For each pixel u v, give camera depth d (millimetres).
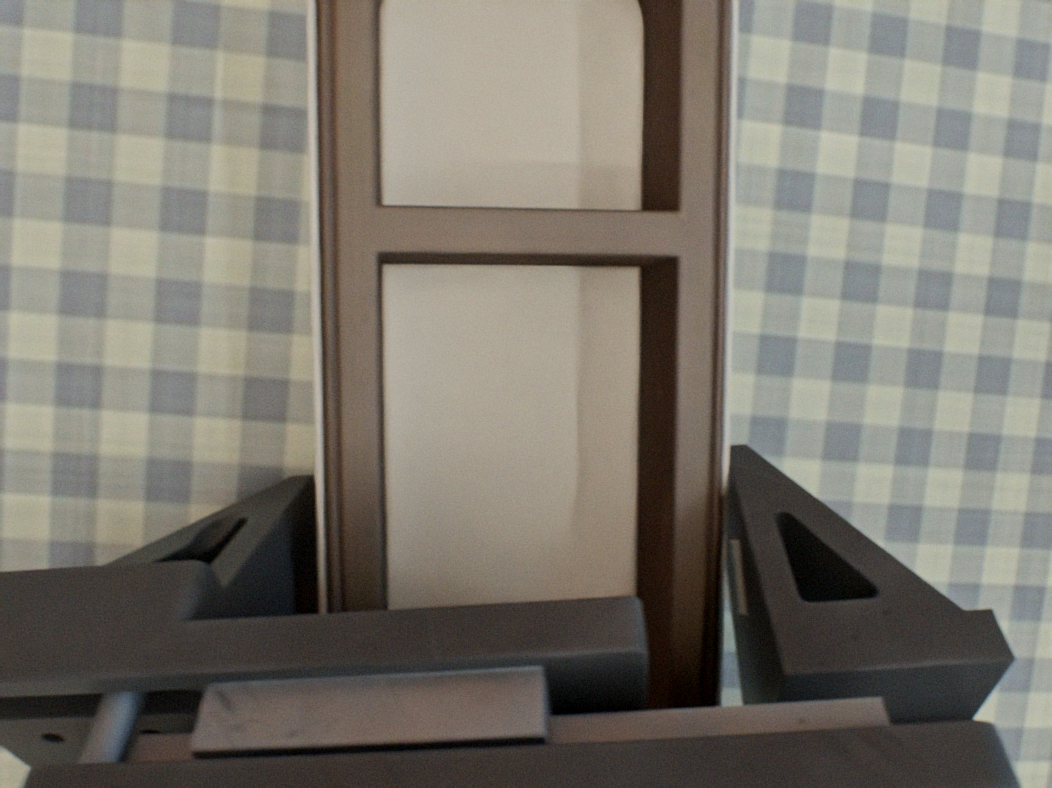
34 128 149
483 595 157
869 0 169
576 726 91
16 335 151
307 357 159
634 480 159
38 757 109
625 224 133
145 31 150
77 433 155
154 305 155
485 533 156
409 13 145
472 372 153
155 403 156
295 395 160
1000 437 183
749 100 167
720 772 79
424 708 89
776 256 171
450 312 151
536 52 149
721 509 141
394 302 149
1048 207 179
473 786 80
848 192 172
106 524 157
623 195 154
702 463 138
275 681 93
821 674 111
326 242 126
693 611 141
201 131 153
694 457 138
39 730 103
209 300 156
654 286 148
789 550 137
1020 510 185
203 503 159
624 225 133
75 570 104
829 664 111
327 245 127
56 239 151
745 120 167
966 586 185
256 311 157
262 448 160
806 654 112
